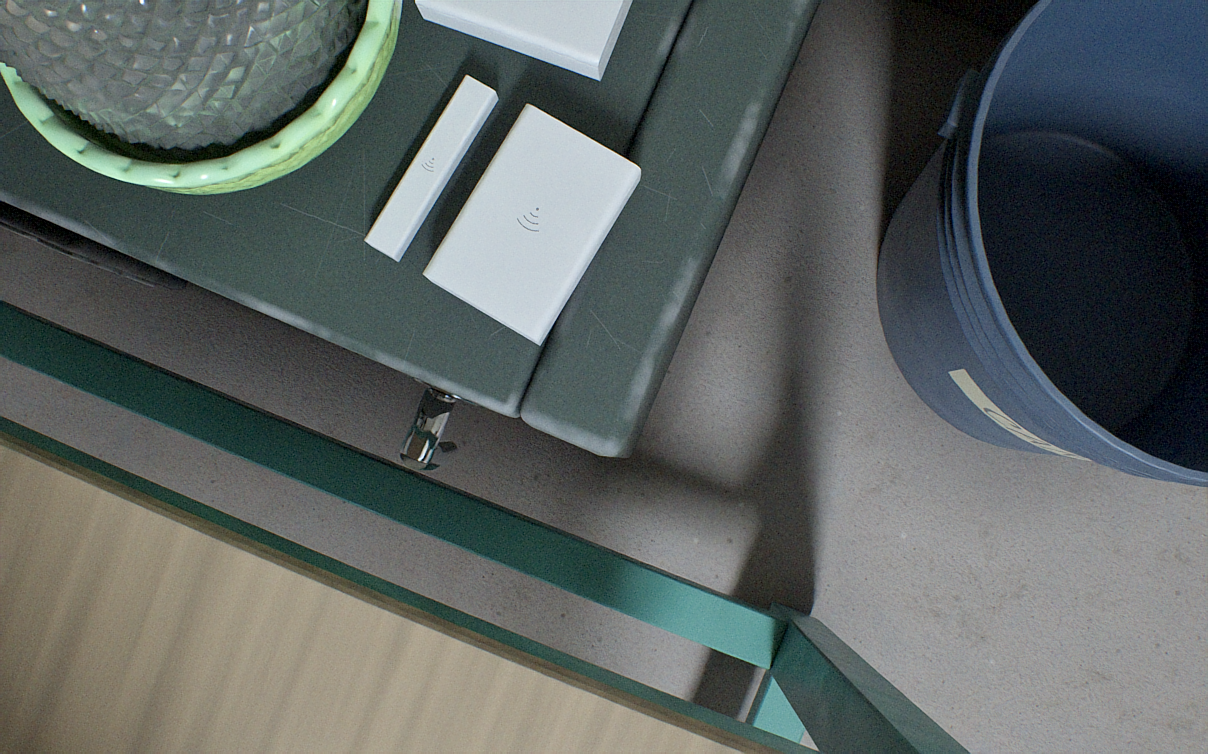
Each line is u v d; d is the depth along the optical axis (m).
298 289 0.396
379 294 0.396
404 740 0.352
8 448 0.361
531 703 0.352
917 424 1.005
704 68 0.398
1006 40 0.679
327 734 0.353
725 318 1.014
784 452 1.006
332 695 0.354
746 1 0.399
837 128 1.022
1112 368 0.991
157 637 0.356
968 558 0.996
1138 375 0.989
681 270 0.394
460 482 1.011
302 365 1.021
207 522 0.369
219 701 0.355
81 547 0.358
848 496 1.002
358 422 1.016
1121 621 0.990
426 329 0.395
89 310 1.029
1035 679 0.988
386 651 0.354
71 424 1.023
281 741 0.353
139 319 1.027
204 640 0.356
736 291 1.015
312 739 0.353
